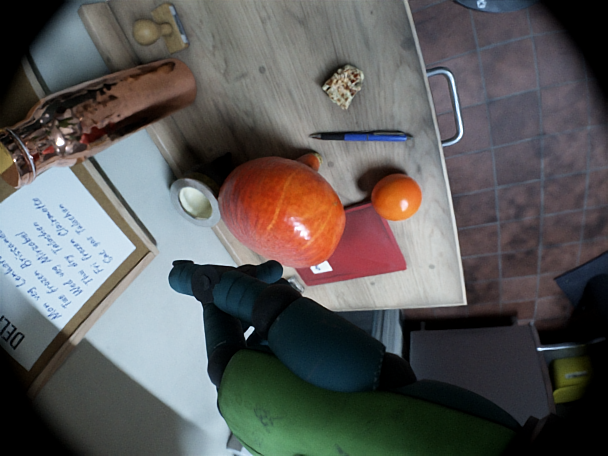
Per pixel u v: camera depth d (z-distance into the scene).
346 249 0.509
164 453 0.364
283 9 0.323
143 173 0.422
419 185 0.412
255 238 0.334
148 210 0.421
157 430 0.365
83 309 0.306
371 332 1.672
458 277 0.491
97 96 0.272
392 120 0.368
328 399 0.080
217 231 0.526
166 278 0.430
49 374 0.256
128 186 0.397
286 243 0.324
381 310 1.826
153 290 0.407
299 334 0.093
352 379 0.082
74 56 0.339
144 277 0.398
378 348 0.090
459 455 0.062
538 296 1.569
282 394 0.085
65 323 0.284
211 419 0.451
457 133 0.421
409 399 0.075
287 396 0.084
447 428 0.067
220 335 0.115
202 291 0.122
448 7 0.931
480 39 0.962
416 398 0.075
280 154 0.445
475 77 1.044
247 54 0.367
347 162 0.422
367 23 0.309
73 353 0.296
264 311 0.104
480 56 0.996
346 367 0.083
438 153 0.376
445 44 1.009
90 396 0.301
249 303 0.110
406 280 0.529
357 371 0.083
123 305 0.363
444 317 1.889
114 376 0.332
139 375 0.362
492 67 1.005
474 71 1.032
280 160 0.342
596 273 1.345
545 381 1.387
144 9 0.360
